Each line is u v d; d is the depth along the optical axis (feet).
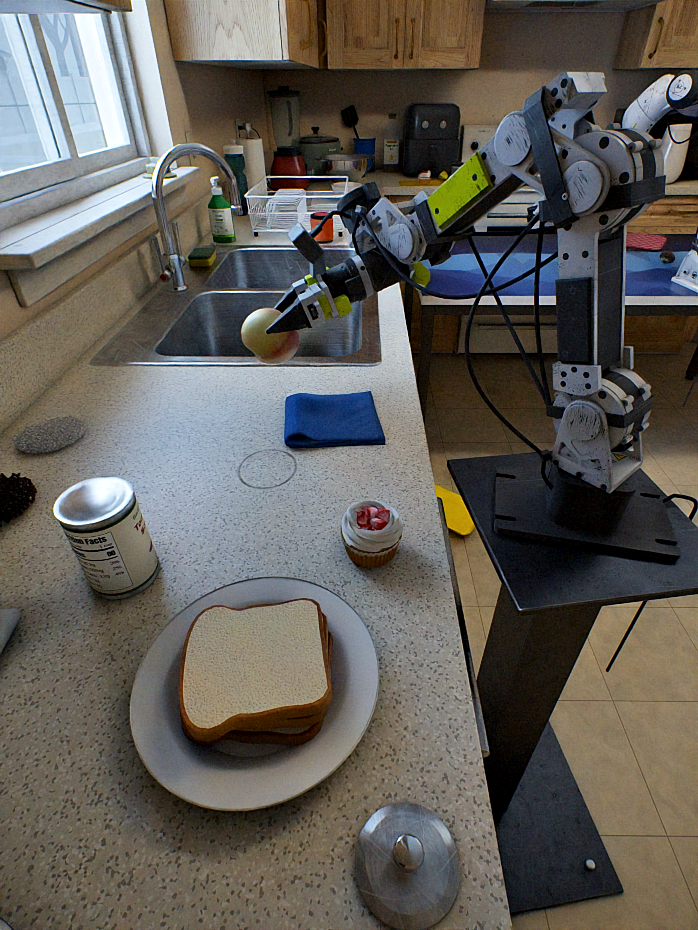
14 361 2.485
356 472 2.156
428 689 1.385
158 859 1.083
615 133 1.414
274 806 1.162
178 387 2.762
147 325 3.449
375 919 1.005
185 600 1.625
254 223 5.977
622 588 1.803
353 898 1.031
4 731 1.298
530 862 3.477
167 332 3.378
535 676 2.598
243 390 2.733
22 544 1.824
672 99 5.399
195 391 2.726
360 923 1.000
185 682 1.251
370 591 1.652
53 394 2.703
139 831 1.124
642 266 6.454
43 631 1.534
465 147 9.286
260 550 1.798
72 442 2.304
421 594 1.642
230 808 1.102
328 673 1.267
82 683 1.401
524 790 3.830
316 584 1.589
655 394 8.757
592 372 1.694
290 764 1.180
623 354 1.819
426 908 1.000
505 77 8.858
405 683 1.399
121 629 1.539
